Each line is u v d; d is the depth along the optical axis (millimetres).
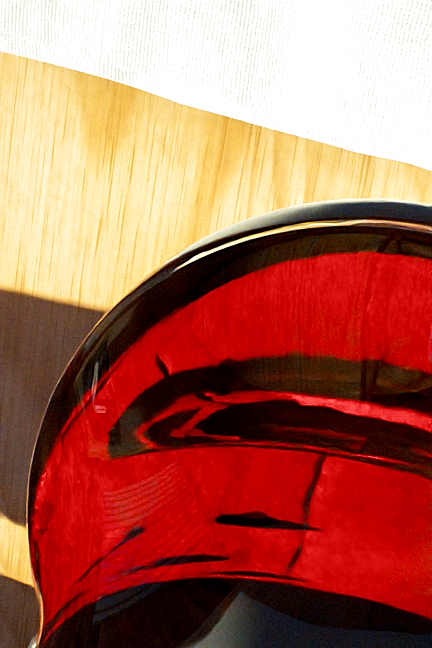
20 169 511
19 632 576
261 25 415
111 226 503
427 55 398
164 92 441
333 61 410
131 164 493
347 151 460
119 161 494
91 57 441
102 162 497
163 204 493
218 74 426
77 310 519
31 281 524
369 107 409
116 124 491
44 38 446
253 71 421
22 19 447
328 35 408
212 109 436
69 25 440
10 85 503
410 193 456
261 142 471
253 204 479
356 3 402
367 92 408
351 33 406
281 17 410
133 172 494
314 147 464
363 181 461
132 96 485
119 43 436
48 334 528
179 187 488
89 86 491
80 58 449
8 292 529
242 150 475
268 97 421
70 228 510
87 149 498
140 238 500
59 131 501
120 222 501
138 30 432
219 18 420
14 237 521
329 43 409
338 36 407
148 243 499
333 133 417
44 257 518
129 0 430
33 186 511
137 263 504
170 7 425
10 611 574
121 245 504
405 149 410
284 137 467
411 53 400
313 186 468
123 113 488
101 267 510
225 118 474
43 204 512
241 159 476
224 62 424
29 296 526
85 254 511
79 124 497
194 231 491
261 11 414
